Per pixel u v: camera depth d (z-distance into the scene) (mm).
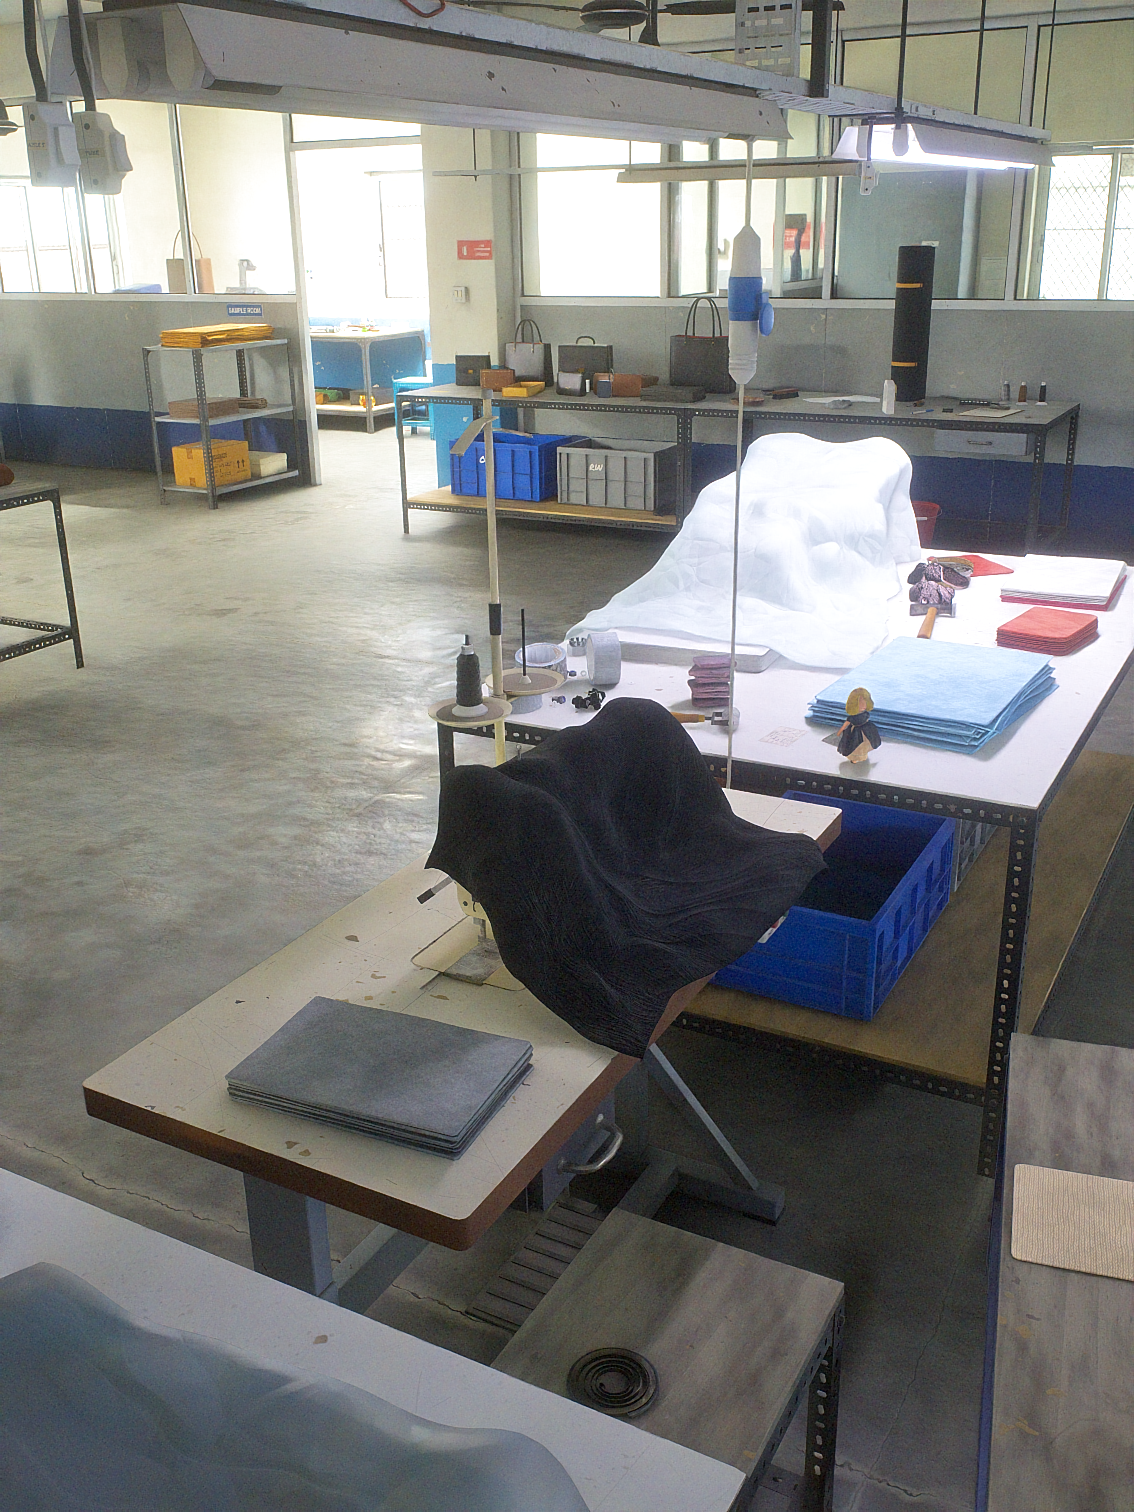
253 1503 1021
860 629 3377
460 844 1883
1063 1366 1638
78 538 8429
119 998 3375
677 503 7483
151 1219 2620
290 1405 1100
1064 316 7312
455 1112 1563
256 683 5684
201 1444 1068
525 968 1797
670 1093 2603
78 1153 2812
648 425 8620
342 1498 1018
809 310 7930
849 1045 2757
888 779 2542
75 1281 1216
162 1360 1142
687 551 3582
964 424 6651
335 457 11181
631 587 3658
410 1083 1618
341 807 4457
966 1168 2714
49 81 1077
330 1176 1515
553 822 1863
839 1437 2123
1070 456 7516
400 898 2131
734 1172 2591
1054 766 2586
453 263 8669
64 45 1171
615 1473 1146
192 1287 1357
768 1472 1884
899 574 3986
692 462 8559
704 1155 2767
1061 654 3225
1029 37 6981
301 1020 1750
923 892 3118
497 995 1858
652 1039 1813
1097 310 7224
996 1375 1628
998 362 7538
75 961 3551
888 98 2603
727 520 3639
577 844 1915
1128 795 3906
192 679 5751
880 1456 2089
